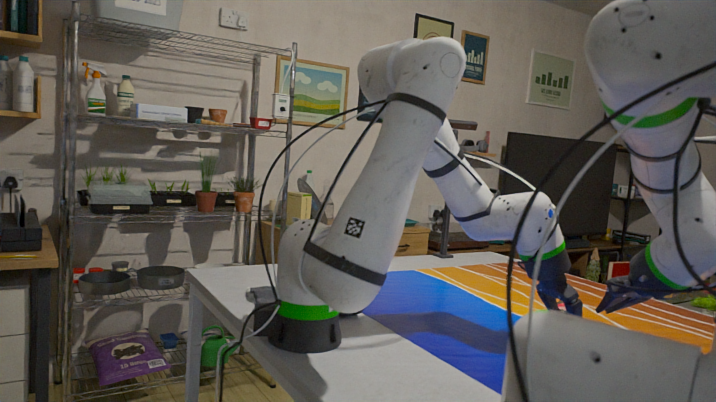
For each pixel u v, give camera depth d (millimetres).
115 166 2527
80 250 2492
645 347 512
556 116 4226
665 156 812
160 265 2701
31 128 2324
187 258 2771
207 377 2421
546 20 4018
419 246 3071
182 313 2795
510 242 3978
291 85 2450
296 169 3046
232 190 2856
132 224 2602
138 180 2591
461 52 935
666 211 933
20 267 1749
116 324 2623
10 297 1815
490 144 3867
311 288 955
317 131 3087
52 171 2389
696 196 908
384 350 1103
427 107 915
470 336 1225
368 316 1309
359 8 3132
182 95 2651
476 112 3750
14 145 2298
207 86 2712
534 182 3840
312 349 1056
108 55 2450
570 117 4323
